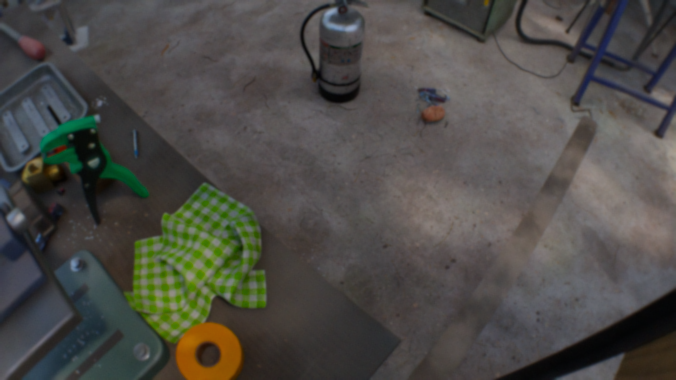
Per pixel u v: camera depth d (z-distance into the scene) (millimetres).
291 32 2074
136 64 1929
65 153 411
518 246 1408
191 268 457
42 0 1745
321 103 1778
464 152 1652
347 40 1498
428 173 1586
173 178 571
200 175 575
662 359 312
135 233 519
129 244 509
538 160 1645
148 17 2182
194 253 465
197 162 1584
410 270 1361
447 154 1642
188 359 414
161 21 2151
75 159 427
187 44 2016
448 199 1522
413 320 1264
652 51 2247
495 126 1743
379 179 1563
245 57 1951
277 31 2078
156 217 534
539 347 1207
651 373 314
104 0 2334
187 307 465
